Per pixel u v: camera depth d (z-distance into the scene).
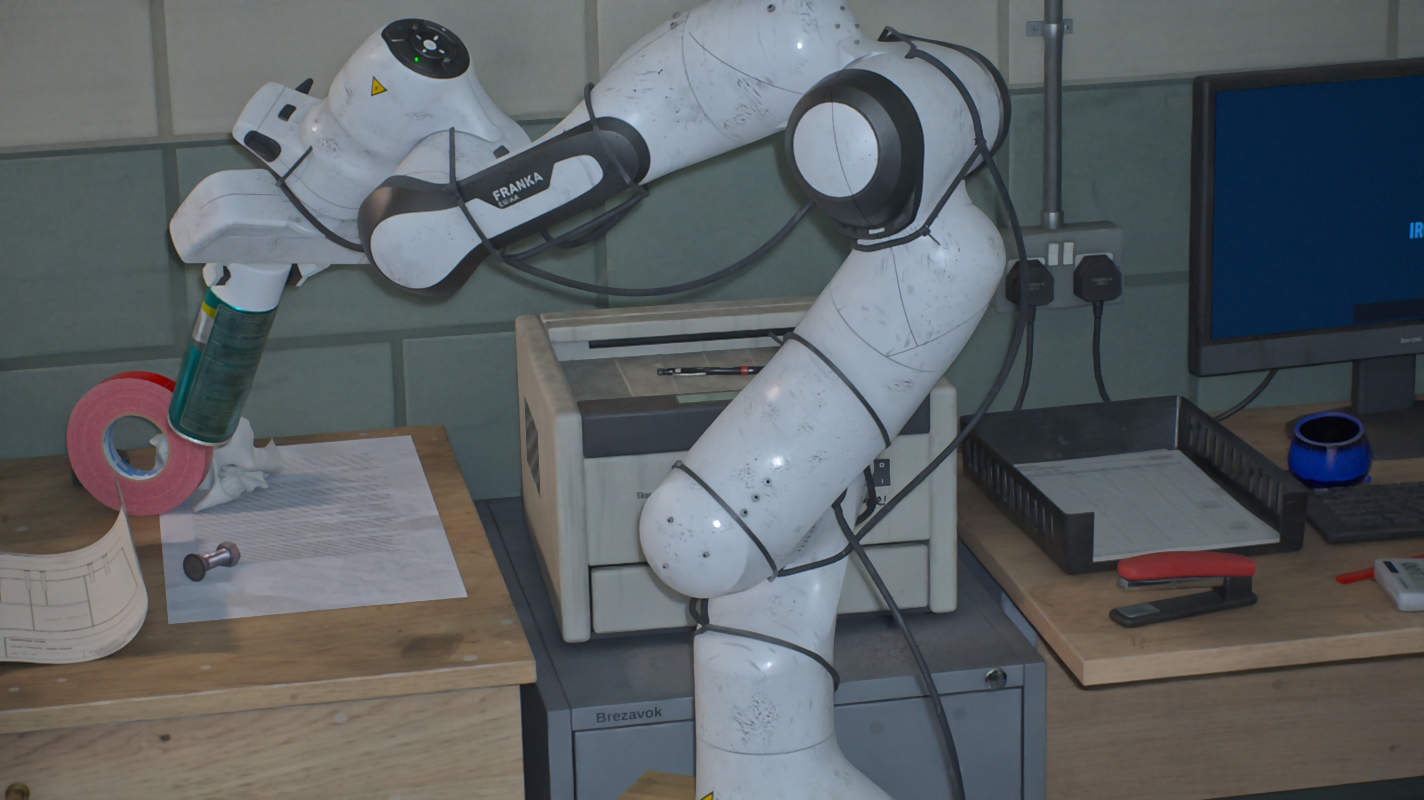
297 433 3.349
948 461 2.969
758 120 2.309
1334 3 3.450
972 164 2.295
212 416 2.688
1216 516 3.163
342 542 3.002
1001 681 2.896
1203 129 3.265
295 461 3.251
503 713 2.716
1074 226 3.436
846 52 2.275
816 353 2.297
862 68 2.230
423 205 2.380
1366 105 3.304
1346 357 3.379
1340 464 3.223
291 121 2.514
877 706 2.883
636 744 2.845
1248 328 3.338
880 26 3.354
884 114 2.186
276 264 2.629
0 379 3.270
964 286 2.258
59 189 3.228
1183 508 3.189
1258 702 3.484
